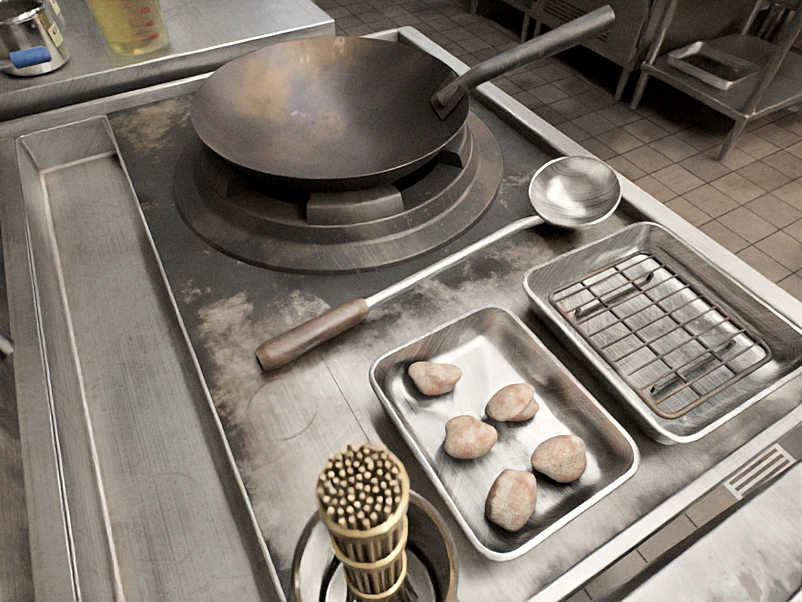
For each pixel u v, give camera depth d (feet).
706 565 1.124
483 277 1.909
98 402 1.812
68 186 2.622
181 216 2.133
